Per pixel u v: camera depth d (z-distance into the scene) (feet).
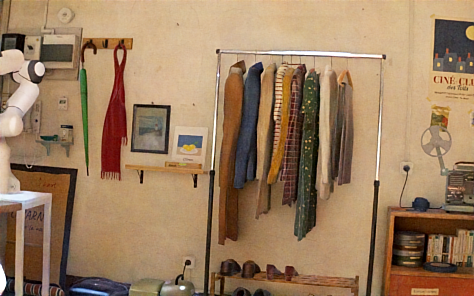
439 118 11.588
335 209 11.928
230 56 12.484
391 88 11.806
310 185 10.725
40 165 13.256
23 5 13.532
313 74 10.803
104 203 12.905
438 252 11.072
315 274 11.948
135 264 12.709
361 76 11.935
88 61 13.121
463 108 11.502
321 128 10.492
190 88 12.626
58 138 13.147
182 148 12.501
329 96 10.517
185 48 12.685
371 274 10.834
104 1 13.110
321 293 11.906
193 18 12.679
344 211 11.890
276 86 10.699
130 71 12.910
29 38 13.150
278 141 10.694
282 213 12.135
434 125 11.603
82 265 12.956
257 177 10.747
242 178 10.666
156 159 12.709
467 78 11.505
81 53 12.961
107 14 13.080
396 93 11.783
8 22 13.567
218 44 12.546
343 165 10.607
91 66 13.101
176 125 12.652
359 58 11.957
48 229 9.898
